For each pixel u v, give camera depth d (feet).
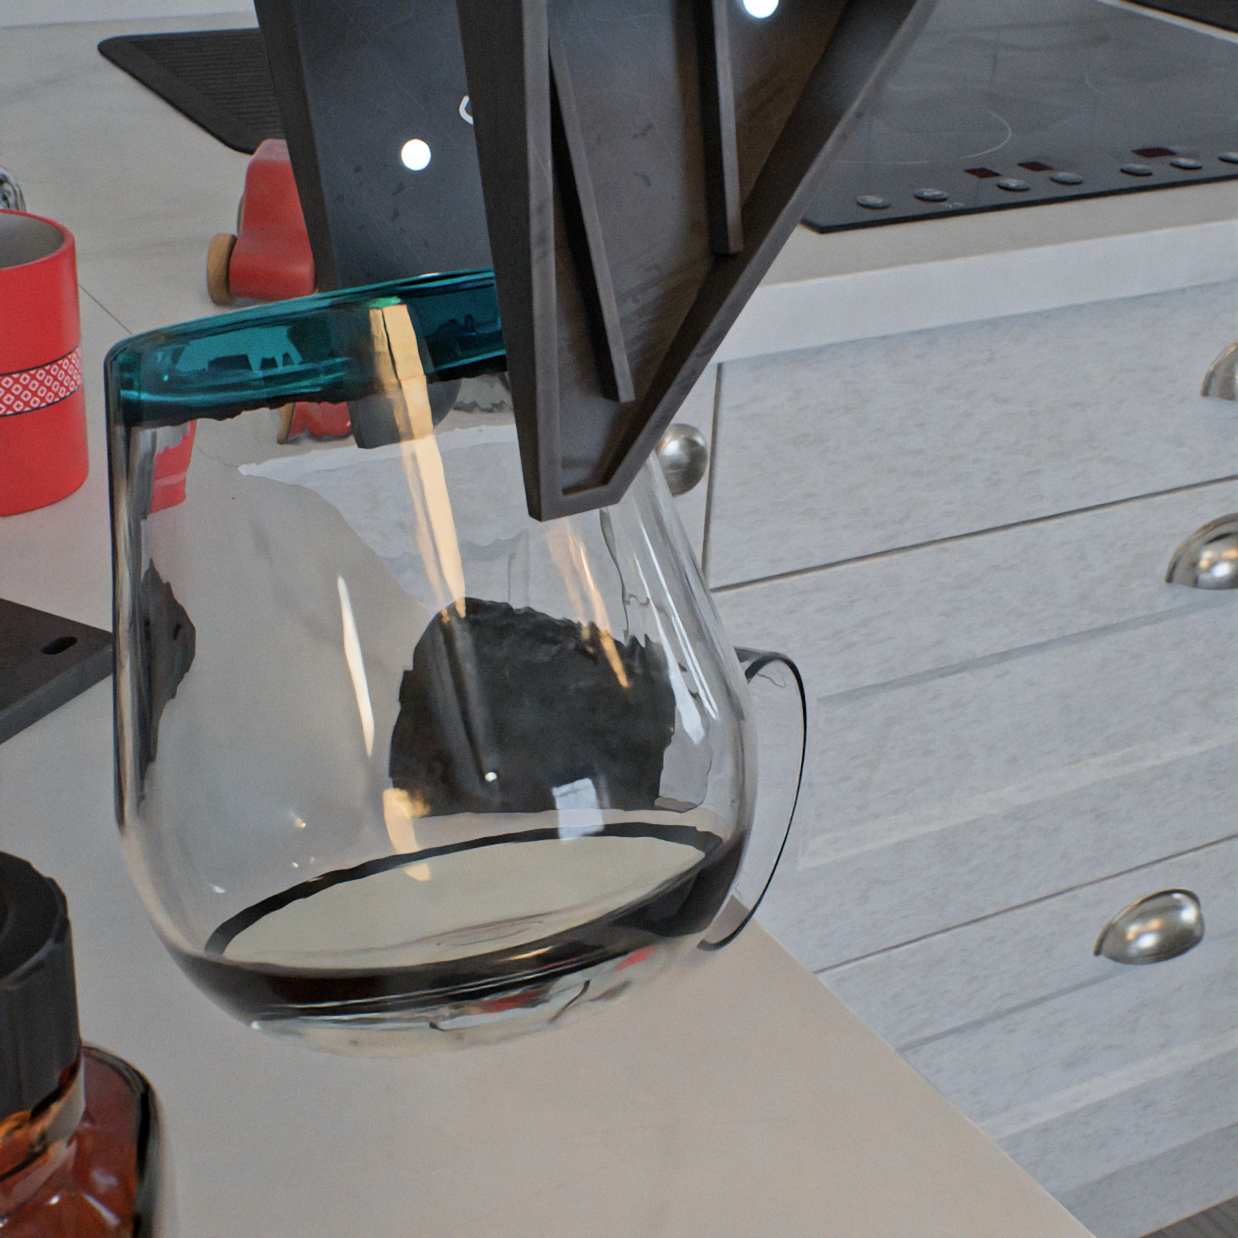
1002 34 5.350
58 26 4.927
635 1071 1.783
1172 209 4.120
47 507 2.674
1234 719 4.915
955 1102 5.013
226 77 4.534
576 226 0.913
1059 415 4.163
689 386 0.938
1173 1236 5.975
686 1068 1.790
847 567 4.052
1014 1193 1.679
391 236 1.170
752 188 0.950
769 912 4.356
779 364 3.754
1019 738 4.564
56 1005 0.745
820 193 4.028
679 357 0.940
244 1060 1.768
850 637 4.134
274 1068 1.761
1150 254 4.007
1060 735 4.629
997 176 4.200
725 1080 1.780
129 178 3.917
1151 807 4.857
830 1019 1.859
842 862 4.403
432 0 1.149
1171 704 4.780
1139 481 4.363
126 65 4.586
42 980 0.726
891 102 4.675
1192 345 4.269
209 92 4.413
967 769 4.522
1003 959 4.821
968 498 4.134
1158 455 4.358
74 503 2.689
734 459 3.795
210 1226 1.599
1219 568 4.498
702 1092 1.765
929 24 5.406
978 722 4.475
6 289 2.515
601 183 0.923
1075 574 4.386
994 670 4.430
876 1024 4.690
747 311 3.585
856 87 0.907
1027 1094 5.147
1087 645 4.546
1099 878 4.875
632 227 0.933
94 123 4.227
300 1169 1.658
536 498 0.940
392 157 1.160
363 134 1.151
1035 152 4.374
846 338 3.720
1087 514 4.329
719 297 0.931
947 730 4.436
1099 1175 5.410
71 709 2.247
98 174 3.928
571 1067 1.783
